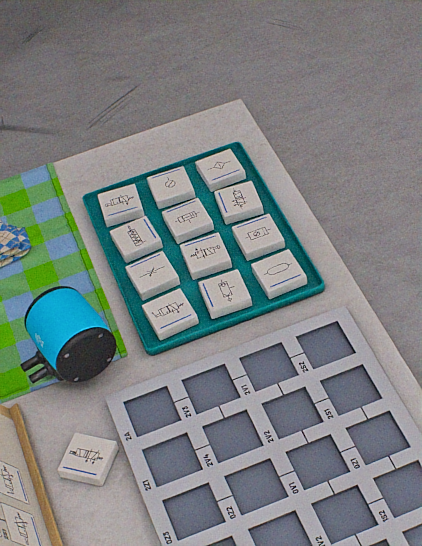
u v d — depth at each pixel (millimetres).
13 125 2893
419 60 2898
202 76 2940
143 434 1299
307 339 1364
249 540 1192
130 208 1521
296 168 2678
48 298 1315
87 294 1455
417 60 2899
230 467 1252
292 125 2779
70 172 1611
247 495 1234
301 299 1411
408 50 2929
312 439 1265
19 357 1399
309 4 3104
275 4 3120
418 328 2337
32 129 2873
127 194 1539
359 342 1346
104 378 1366
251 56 2975
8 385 1373
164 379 1339
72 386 1363
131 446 1283
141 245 1474
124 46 3062
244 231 1472
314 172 2663
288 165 2687
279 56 2963
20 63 3066
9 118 2913
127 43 3070
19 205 1576
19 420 1318
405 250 2478
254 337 1384
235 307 1401
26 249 1507
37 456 1303
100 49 3066
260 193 1539
